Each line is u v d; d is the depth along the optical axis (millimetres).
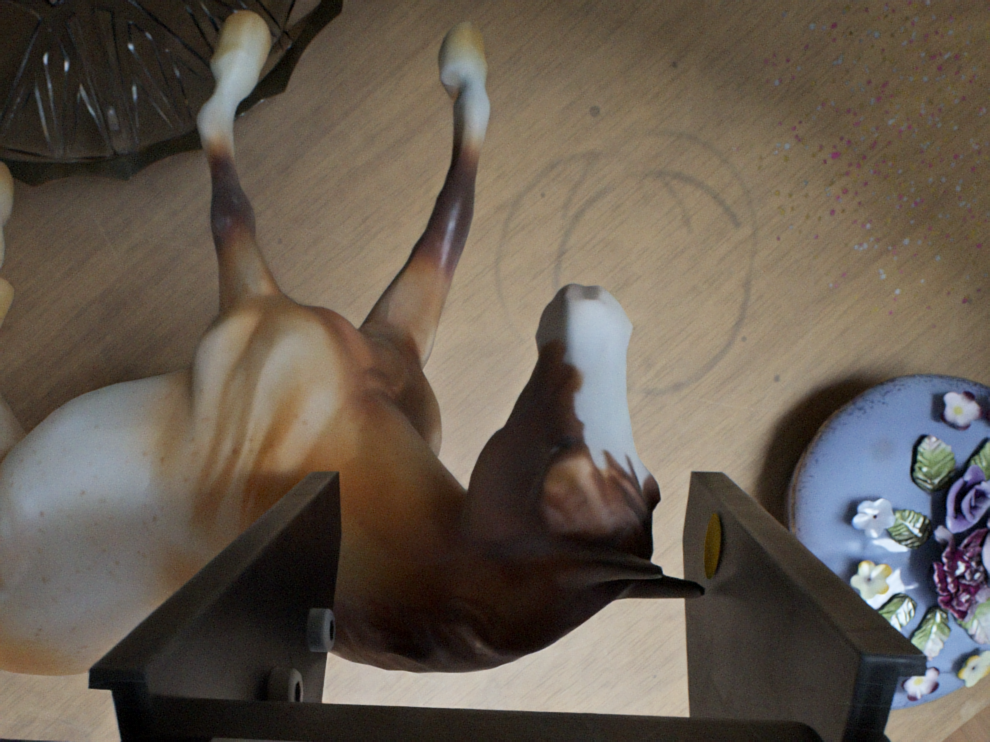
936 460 287
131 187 282
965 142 308
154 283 288
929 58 301
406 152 289
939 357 323
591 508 113
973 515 286
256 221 288
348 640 142
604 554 111
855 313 316
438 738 66
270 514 110
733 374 316
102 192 281
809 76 298
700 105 296
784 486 327
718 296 310
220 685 83
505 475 124
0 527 171
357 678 324
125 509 164
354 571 140
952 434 290
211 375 156
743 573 98
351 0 278
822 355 318
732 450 322
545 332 126
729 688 101
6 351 288
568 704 336
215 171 183
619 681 336
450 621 126
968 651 309
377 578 137
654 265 305
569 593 117
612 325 121
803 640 77
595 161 296
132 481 163
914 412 291
